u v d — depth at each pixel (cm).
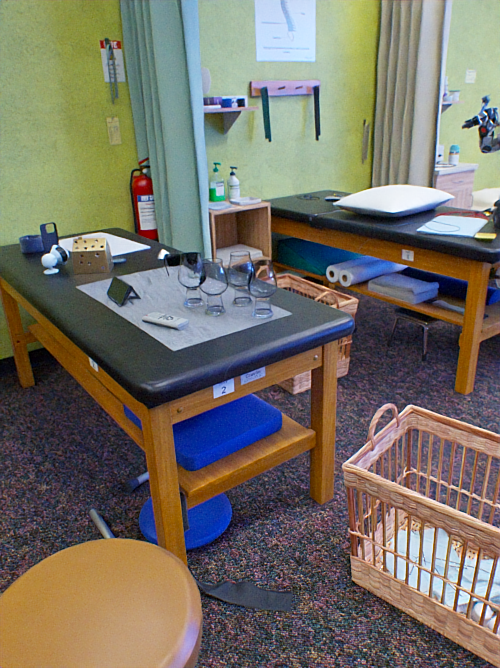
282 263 380.0
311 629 153.8
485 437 163.5
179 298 190.3
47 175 291.8
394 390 276.8
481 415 252.3
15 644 90.9
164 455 149.0
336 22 372.9
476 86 482.2
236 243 377.1
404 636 150.8
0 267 242.3
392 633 151.7
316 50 370.1
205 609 161.3
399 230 274.9
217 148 347.7
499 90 503.6
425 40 368.3
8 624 94.7
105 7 283.9
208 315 173.9
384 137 414.1
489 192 470.9
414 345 325.6
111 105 300.7
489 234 251.8
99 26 285.0
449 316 278.9
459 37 450.2
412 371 295.1
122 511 201.7
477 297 249.1
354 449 231.7
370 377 290.6
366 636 151.2
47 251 249.6
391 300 304.4
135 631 92.2
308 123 384.6
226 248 363.7
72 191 302.1
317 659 145.5
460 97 473.8
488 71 485.8
